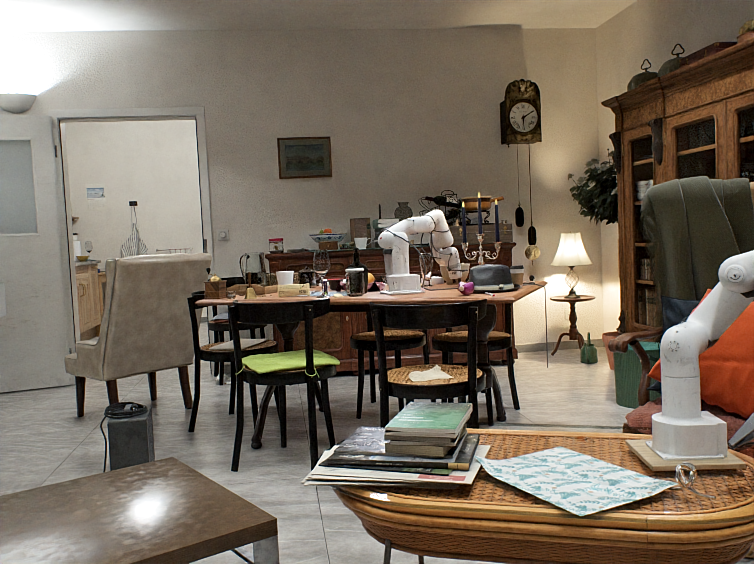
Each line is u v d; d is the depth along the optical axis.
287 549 2.402
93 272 8.276
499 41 5.871
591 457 1.627
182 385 4.530
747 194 2.492
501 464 1.606
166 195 9.363
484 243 5.397
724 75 3.601
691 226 2.555
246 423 4.098
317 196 5.728
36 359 5.378
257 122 5.630
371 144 5.767
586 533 1.331
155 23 5.318
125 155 9.263
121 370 4.171
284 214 5.699
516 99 5.751
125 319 4.054
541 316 6.050
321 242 5.272
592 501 1.369
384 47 5.740
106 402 4.828
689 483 1.371
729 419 2.098
